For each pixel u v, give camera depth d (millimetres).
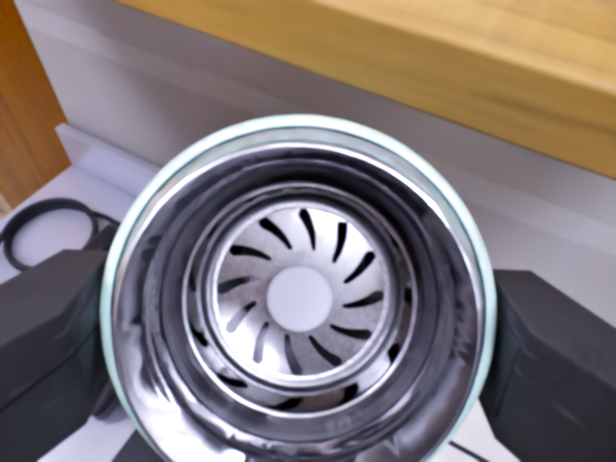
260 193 103
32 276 82
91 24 481
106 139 632
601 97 98
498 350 86
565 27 111
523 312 81
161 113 528
